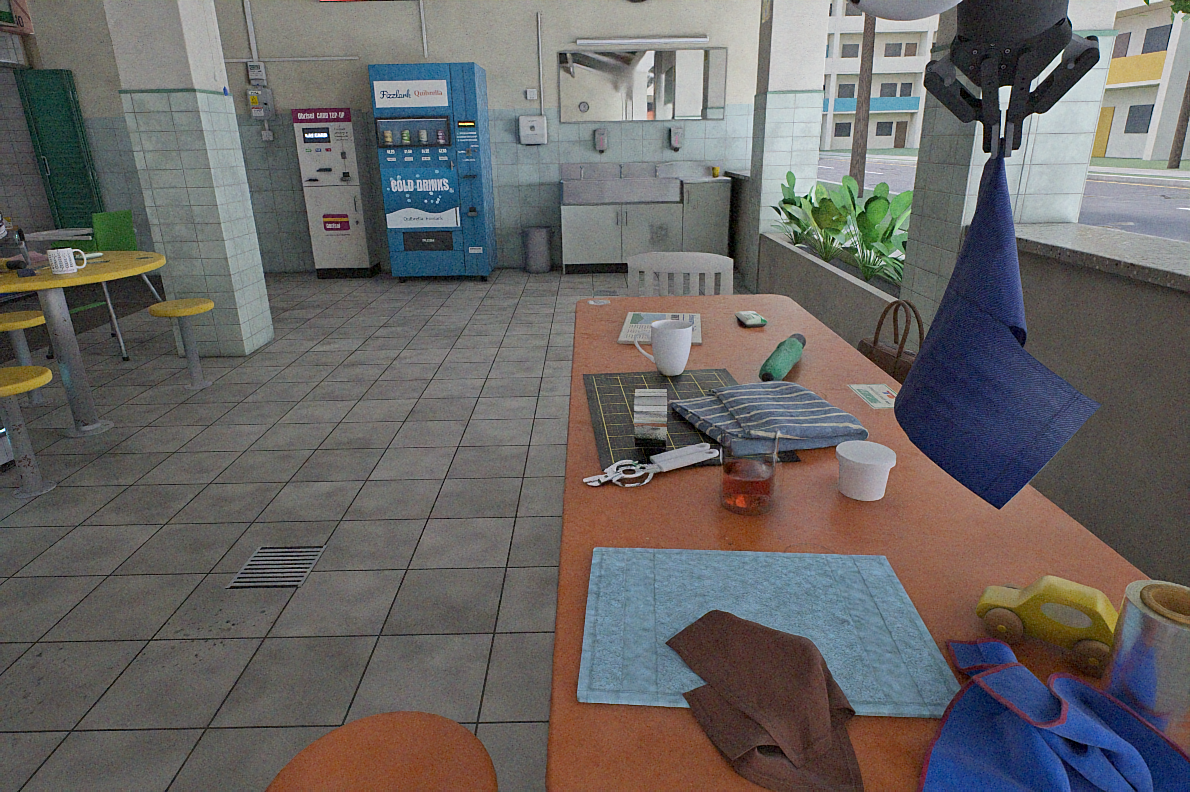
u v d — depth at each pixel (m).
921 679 0.625
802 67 5.078
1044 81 0.590
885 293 3.317
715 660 0.643
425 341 4.556
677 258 2.488
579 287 6.120
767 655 0.633
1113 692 0.554
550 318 5.076
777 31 4.999
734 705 0.595
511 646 1.790
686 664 0.648
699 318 1.872
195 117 3.858
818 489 0.973
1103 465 1.961
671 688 0.621
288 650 1.793
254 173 6.801
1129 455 1.865
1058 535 0.850
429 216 6.194
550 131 6.688
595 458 1.081
